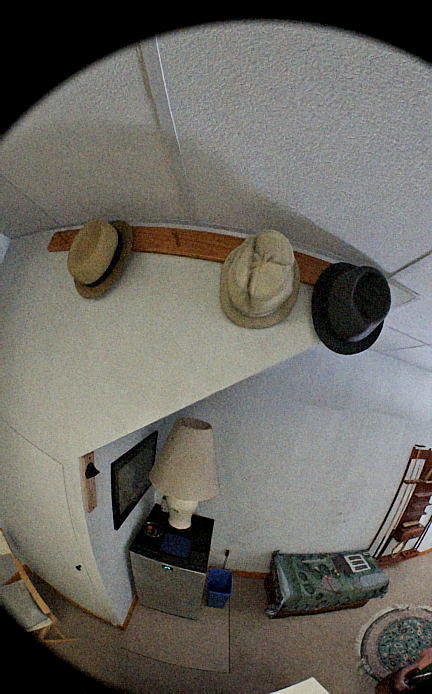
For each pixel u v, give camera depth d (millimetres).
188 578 837
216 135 218
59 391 503
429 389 1644
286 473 1535
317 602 998
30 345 485
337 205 353
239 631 824
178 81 87
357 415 1576
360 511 1601
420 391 1633
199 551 993
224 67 72
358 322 450
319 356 1544
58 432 502
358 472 1588
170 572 828
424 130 100
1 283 446
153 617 739
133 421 529
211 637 709
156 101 119
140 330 529
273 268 415
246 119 180
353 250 498
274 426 1523
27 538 453
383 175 230
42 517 481
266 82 102
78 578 488
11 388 472
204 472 1076
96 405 518
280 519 1538
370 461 1596
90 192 334
